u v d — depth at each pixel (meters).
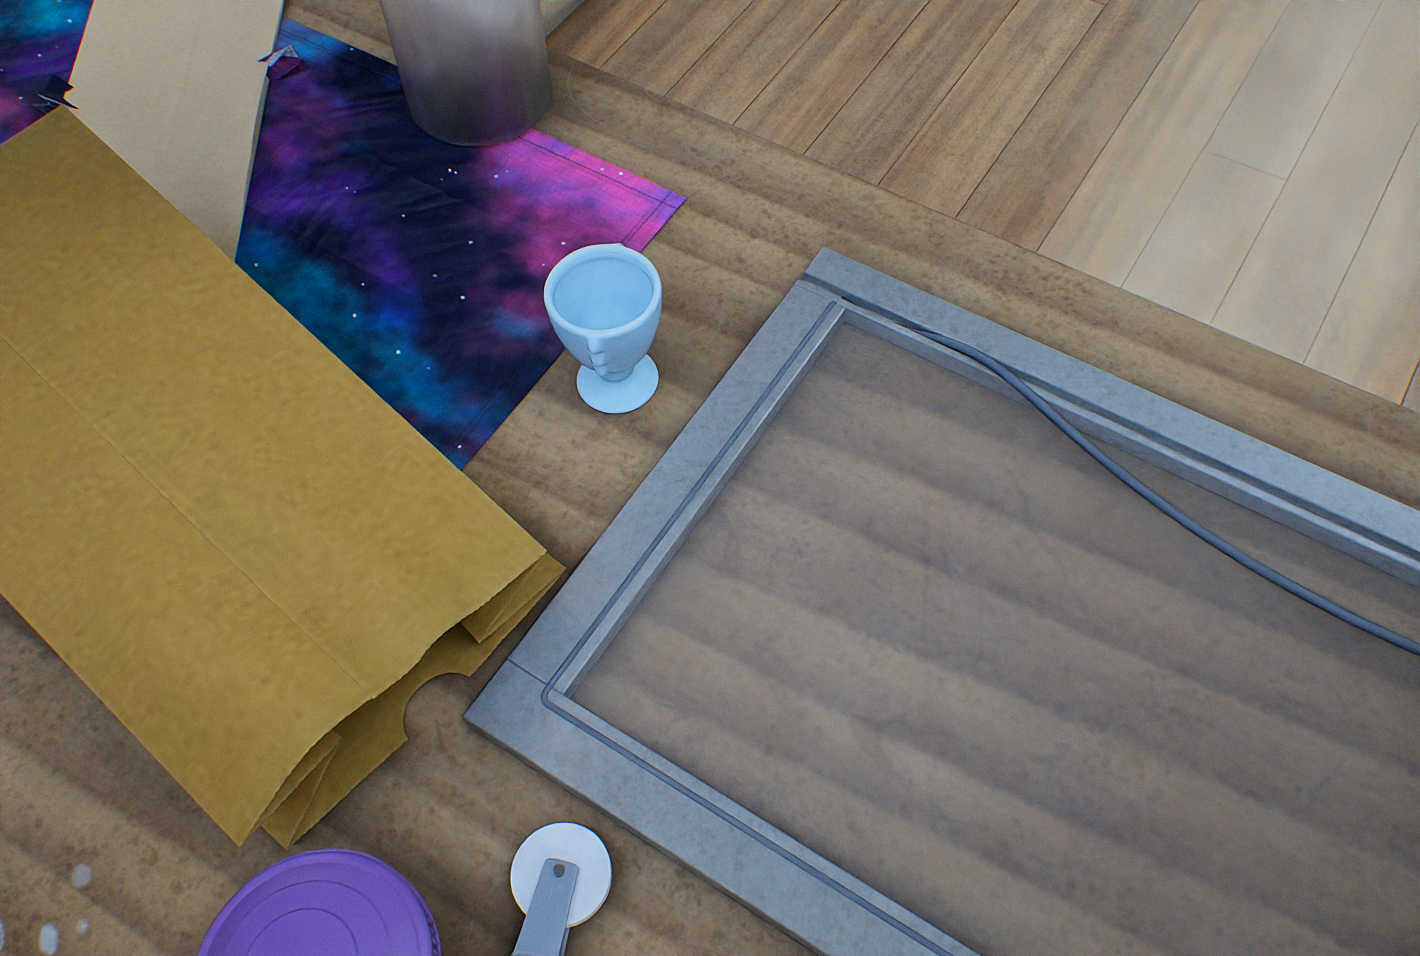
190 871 0.461
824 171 0.646
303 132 0.673
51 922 0.453
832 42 1.707
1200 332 0.580
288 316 0.505
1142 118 1.605
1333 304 1.430
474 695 0.495
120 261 0.509
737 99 1.652
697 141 0.661
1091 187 1.543
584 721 0.476
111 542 0.450
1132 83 1.641
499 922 0.448
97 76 0.702
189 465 0.468
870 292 0.586
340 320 0.601
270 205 0.644
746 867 0.444
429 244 0.626
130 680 0.429
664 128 0.667
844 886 0.439
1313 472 0.524
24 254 0.505
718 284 0.607
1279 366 0.568
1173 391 0.563
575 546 0.530
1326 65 1.647
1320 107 1.604
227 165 0.655
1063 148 1.581
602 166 0.651
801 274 0.608
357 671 0.430
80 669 0.434
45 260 0.505
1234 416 0.554
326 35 0.717
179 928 0.451
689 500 0.527
